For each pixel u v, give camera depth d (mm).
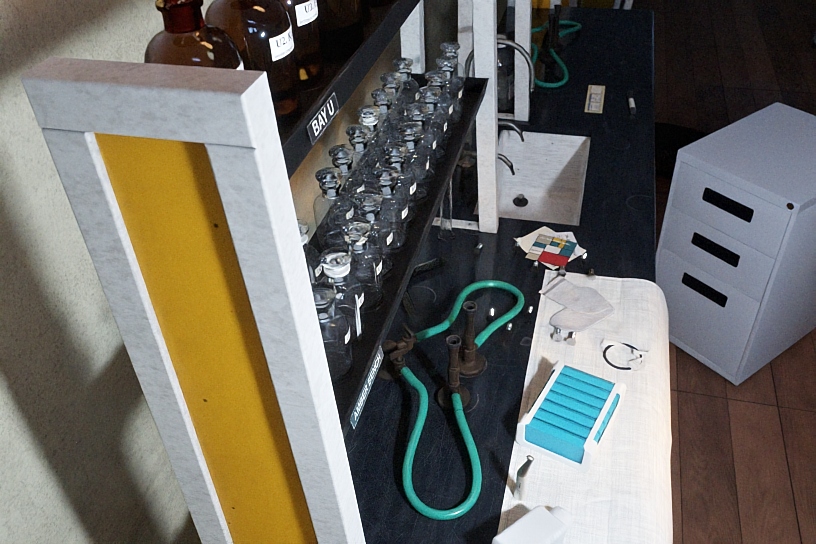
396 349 1313
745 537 1941
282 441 716
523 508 1110
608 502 1112
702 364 2437
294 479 753
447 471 1169
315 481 732
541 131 2090
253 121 490
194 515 839
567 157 2115
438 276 1561
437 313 1468
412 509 1117
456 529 1088
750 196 2016
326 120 637
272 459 740
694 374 2404
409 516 1108
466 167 1914
